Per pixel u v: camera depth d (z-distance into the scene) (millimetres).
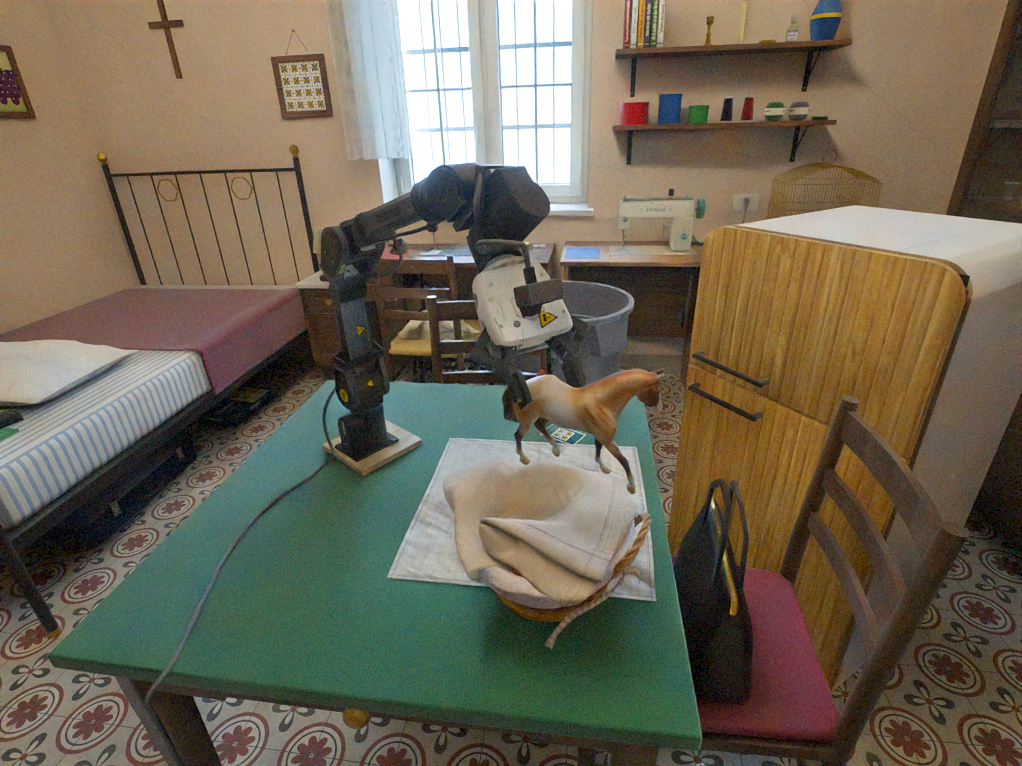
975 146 1845
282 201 2881
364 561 784
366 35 2406
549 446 1048
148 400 1900
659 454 2314
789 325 1137
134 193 3025
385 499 915
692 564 953
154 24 2605
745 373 1269
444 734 1269
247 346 2431
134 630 683
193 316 2543
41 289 2694
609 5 2335
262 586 746
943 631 1473
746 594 1059
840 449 951
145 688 715
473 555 630
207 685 627
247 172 2841
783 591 1063
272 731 1285
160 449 2153
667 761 1198
